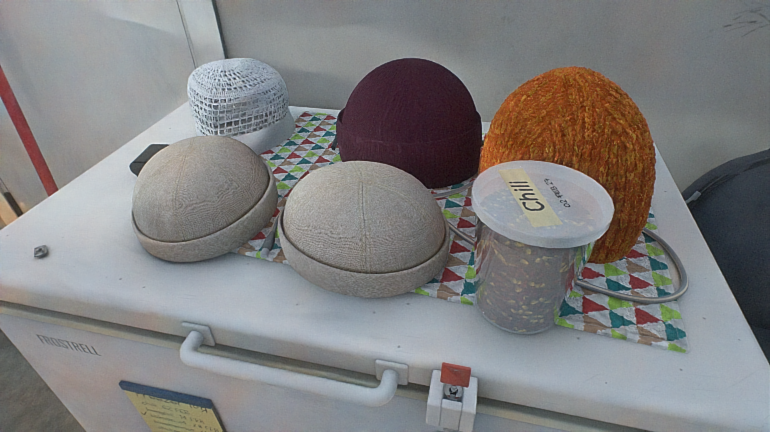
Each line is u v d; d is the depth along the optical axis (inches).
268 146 28.66
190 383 21.95
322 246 17.98
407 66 23.14
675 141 33.69
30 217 23.81
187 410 23.41
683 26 29.23
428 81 22.90
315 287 19.29
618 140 17.12
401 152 23.26
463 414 15.13
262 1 34.71
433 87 22.91
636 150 17.18
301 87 38.31
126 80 42.15
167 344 20.05
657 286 18.71
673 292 18.43
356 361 17.19
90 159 49.63
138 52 40.04
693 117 32.39
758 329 27.32
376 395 15.91
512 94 20.58
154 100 42.77
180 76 40.50
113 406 26.00
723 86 30.76
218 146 22.07
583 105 17.76
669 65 30.76
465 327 17.41
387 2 32.61
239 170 21.26
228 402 22.21
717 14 28.43
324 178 19.55
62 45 41.50
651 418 15.09
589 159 17.59
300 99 39.02
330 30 34.81
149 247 20.52
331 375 18.43
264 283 19.54
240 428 23.70
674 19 29.12
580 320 17.37
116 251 21.46
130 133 45.98
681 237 21.43
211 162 20.88
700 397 14.91
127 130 45.83
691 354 16.24
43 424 50.13
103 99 44.16
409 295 18.81
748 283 26.62
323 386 16.24
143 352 21.17
